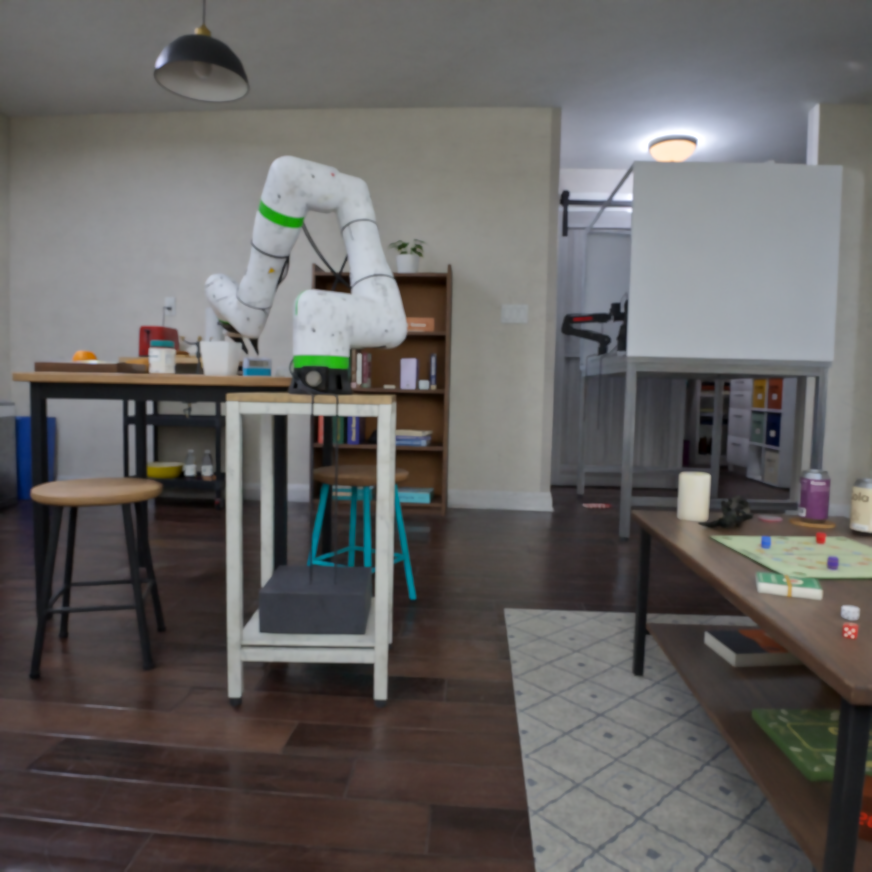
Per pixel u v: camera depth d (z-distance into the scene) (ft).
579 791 3.798
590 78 11.224
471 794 3.782
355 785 3.843
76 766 3.916
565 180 15.971
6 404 11.892
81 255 13.279
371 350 12.955
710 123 12.923
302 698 4.922
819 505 4.832
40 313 13.424
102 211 13.185
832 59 10.172
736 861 3.206
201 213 13.056
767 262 9.924
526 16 9.365
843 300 11.993
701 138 13.719
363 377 12.308
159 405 13.395
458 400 12.989
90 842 3.254
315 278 12.066
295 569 5.553
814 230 9.848
